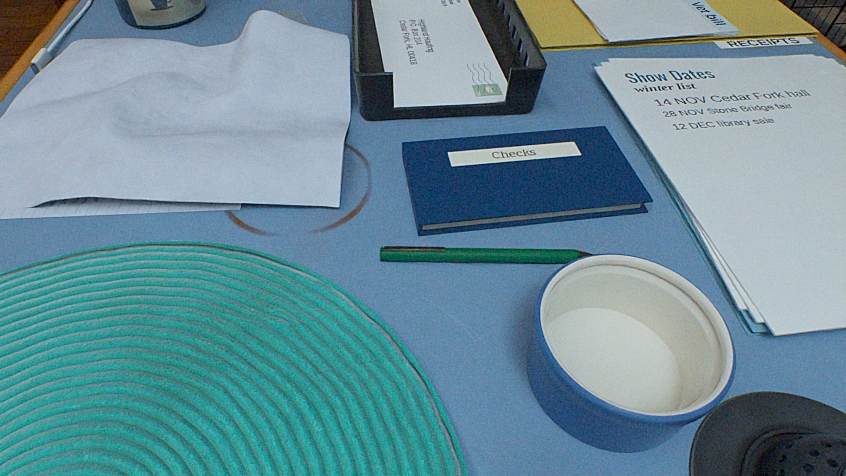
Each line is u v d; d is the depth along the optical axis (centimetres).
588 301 28.6
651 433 22.1
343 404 25.1
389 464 23.3
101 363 26.5
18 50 226.0
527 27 43.2
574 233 33.7
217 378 26.1
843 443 22.2
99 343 27.2
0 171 36.2
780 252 31.6
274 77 42.6
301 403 25.2
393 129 40.9
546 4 55.4
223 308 28.7
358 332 27.9
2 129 39.1
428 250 31.2
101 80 44.1
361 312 28.7
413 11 53.5
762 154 37.9
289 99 42.3
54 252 31.8
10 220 33.6
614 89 43.4
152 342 27.3
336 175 34.8
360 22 51.4
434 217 32.8
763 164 37.2
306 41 44.8
